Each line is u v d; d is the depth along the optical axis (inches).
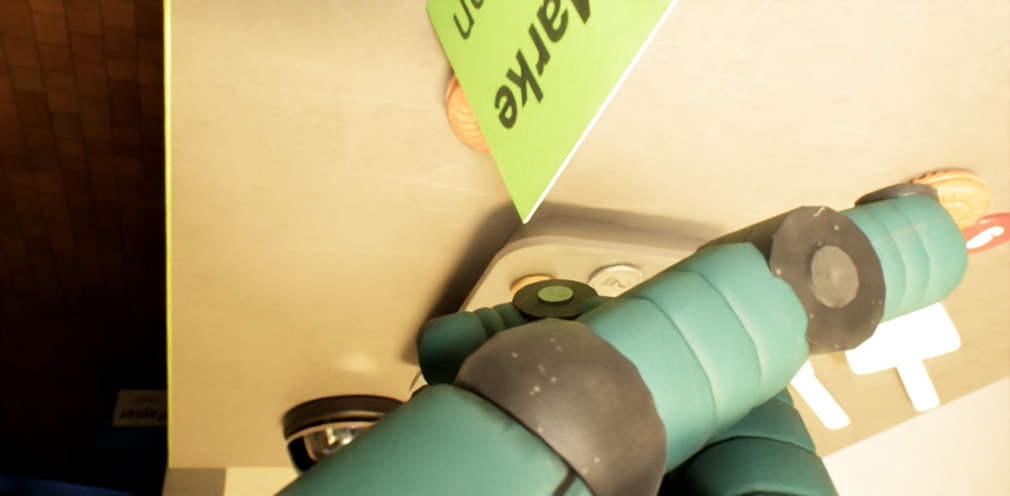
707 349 2.42
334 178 10.70
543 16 6.32
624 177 11.42
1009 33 9.59
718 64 9.53
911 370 19.49
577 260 13.21
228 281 12.81
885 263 2.88
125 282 81.08
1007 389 36.11
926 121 11.00
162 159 64.69
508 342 2.35
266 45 8.50
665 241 12.32
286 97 9.23
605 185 11.54
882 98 10.44
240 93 9.09
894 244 2.94
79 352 94.03
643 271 13.81
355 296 13.73
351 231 11.90
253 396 17.29
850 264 2.75
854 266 2.76
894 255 2.91
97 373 99.77
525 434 2.05
